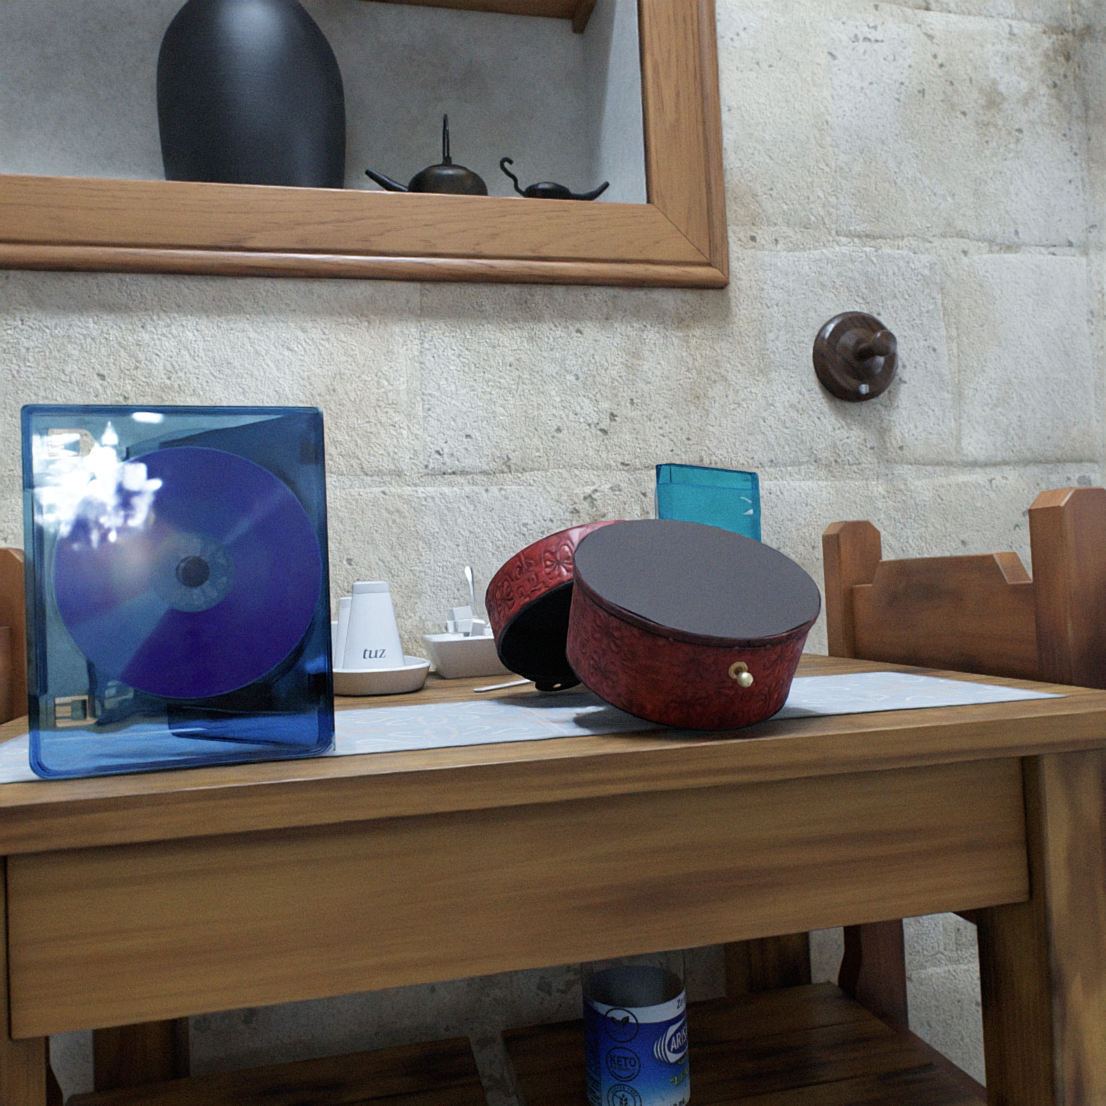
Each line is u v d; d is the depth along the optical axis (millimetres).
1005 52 1153
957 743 489
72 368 906
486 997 966
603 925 476
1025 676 678
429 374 980
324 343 959
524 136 1241
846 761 475
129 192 904
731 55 1073
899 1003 898
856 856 508
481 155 1228
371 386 967
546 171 1246
